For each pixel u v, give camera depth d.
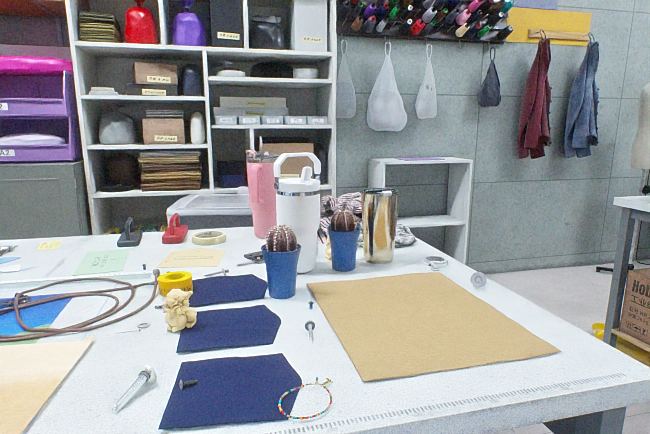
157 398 0.524
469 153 3.100
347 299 0.813
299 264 0.952
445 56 2.906
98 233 2.262
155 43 2.196
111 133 2.209
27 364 0.592
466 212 2.894
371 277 0.941
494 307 0.775
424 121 2.964
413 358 0.609
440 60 2.903
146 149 2.440
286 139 2.407
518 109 3.124
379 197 0.984
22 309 0.773
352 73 2.775
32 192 2.023
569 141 3.203
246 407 0.504
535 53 3.066
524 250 3.393
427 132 2.987
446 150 3.050
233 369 0.579
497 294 0.847
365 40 2.753
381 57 2.800
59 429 0.471
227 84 2.452
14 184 1.998
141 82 2.166
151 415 0.494
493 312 0.757
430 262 1.012
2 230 2.025
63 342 0.653
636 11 3.199
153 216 2.630
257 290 0.859
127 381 0.559
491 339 0.664
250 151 1.213
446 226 3.157
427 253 1.116
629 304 1.979
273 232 0.806
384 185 2.704
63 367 0.579
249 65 2.588
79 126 2.233
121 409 0.504
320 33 2.328
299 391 0.539
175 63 2.487
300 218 0.921
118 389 0.542
